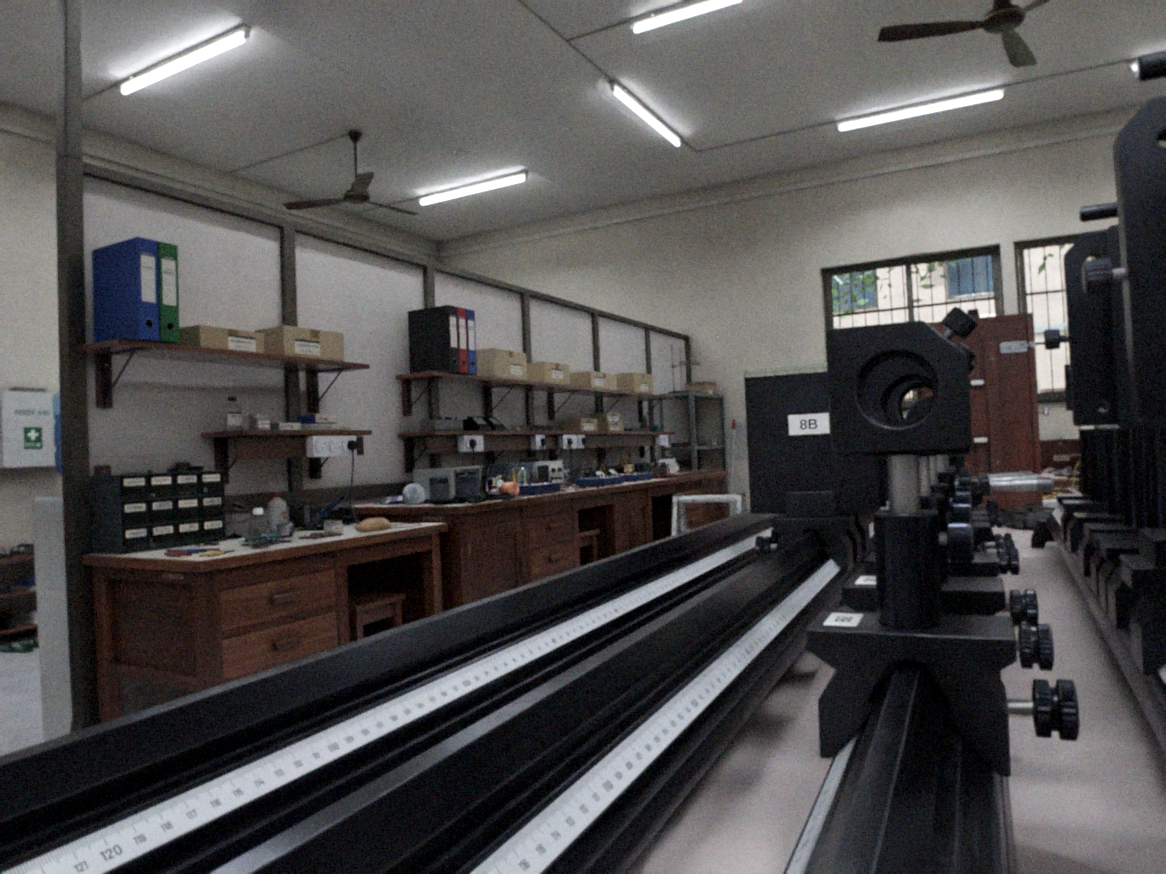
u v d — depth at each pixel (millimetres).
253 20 4517
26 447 5213
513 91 5607
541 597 538
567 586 574
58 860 236
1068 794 382
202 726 298
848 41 5072
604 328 6389
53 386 5537
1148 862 315
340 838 192
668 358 7531
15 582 5140
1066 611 777
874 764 215
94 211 2840
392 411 4183
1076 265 430
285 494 3514
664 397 6686
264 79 5233
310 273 3733
